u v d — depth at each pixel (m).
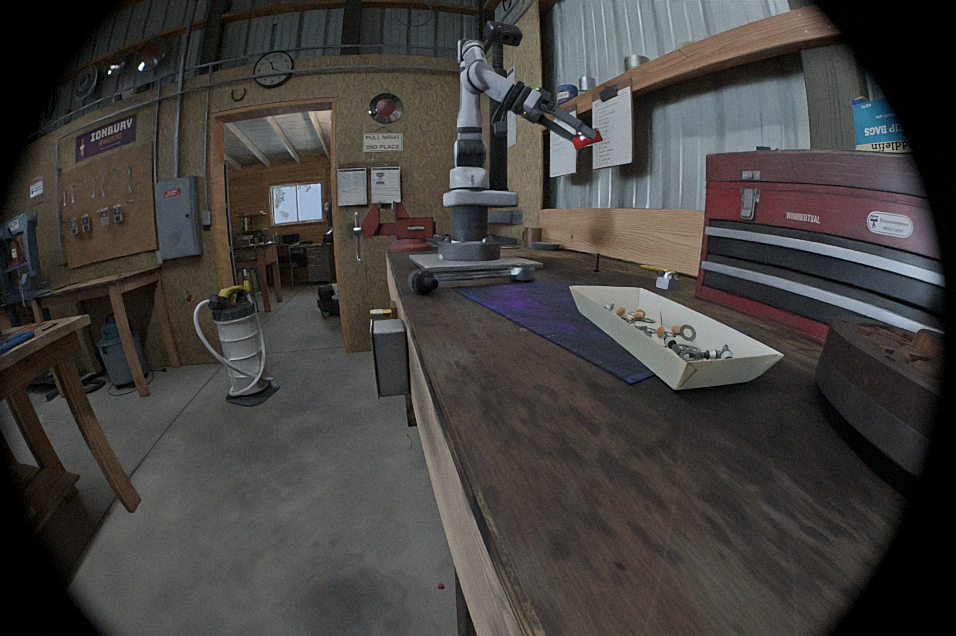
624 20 0.847
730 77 0.565
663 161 0.919
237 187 4.976
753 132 0.565
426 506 1.133
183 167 1.737
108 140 1.392
